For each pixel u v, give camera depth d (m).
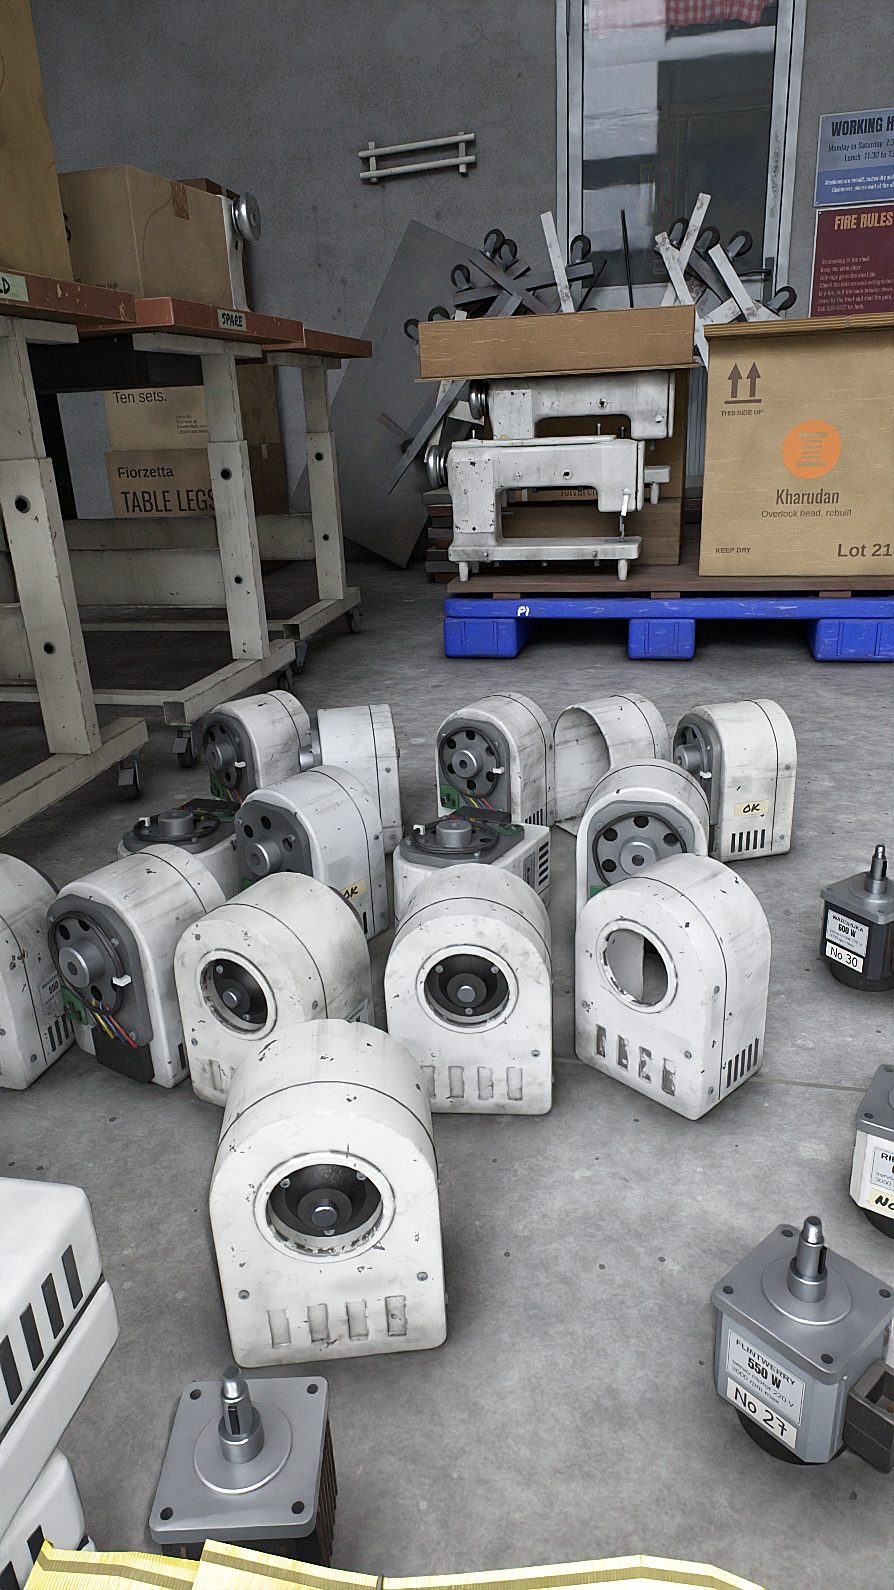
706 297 3.505
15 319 1.343
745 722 1.349
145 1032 0.941
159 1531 0.485
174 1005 0.947
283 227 4.035
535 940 0.859
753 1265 0.617
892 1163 0.733
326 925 0.887
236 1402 0.501
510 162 3.775
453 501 2.515
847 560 2.376
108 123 4.042
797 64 3.471
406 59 3.731
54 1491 0.501
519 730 1.417
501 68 3.674
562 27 3.583
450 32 3.670
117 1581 0.335
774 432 2.318
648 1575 0.321
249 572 2.040
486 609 2.524
